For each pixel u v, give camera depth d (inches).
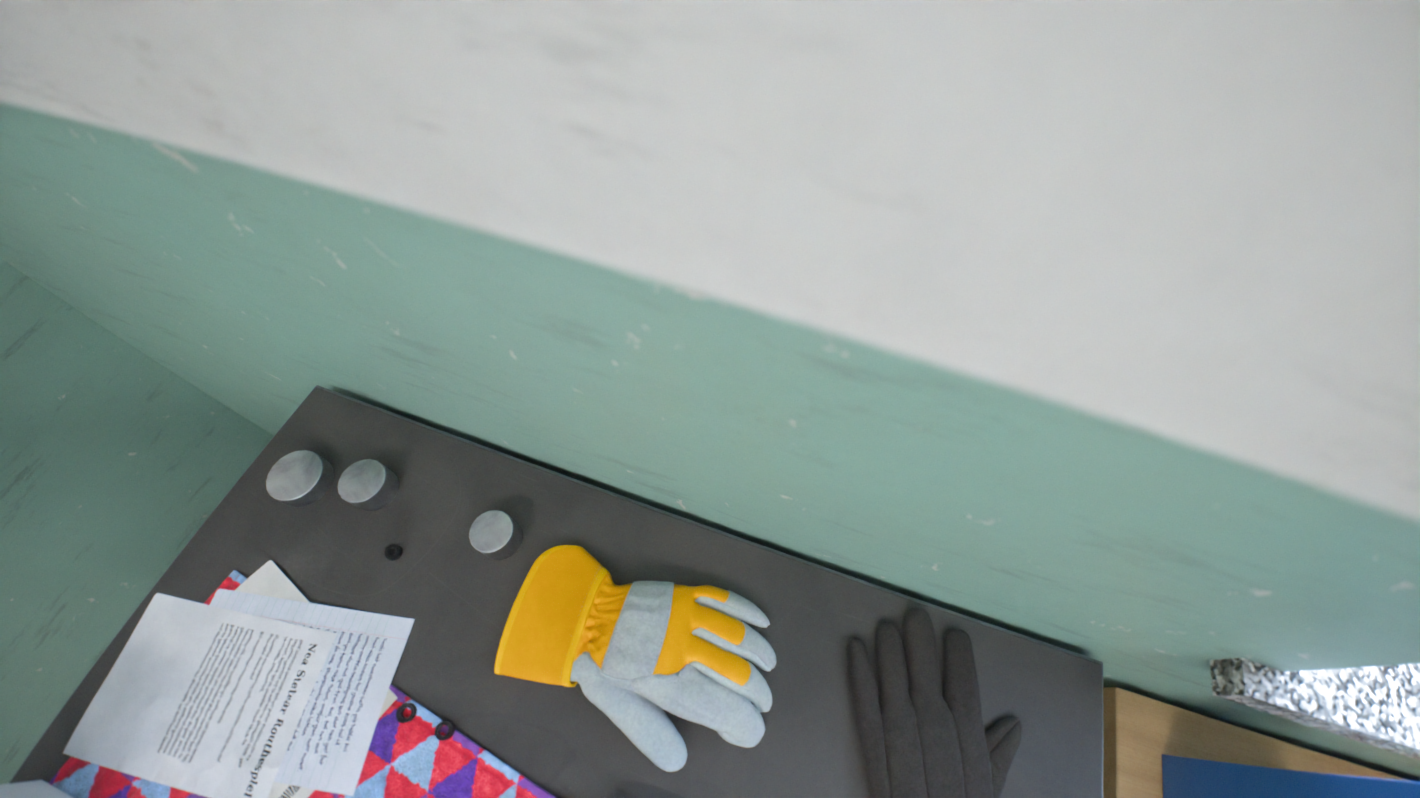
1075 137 5.32
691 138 6.94
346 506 21.30
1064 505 11.68
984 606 20.01
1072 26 4.54
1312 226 5.14
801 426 12.70
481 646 18.97
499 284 11.78
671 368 12.42
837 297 8.58
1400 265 5.08
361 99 8.26
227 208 13.03
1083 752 18.11
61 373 32.42
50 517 33.96
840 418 11.77
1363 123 4.26
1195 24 4.19
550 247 10.00
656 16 5.73
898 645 19.19
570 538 21.16
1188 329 6.76
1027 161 5.71
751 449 14.81
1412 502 7.79
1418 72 3.81
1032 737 18.31
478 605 19.68
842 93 5.79
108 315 30.12
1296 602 11.78
